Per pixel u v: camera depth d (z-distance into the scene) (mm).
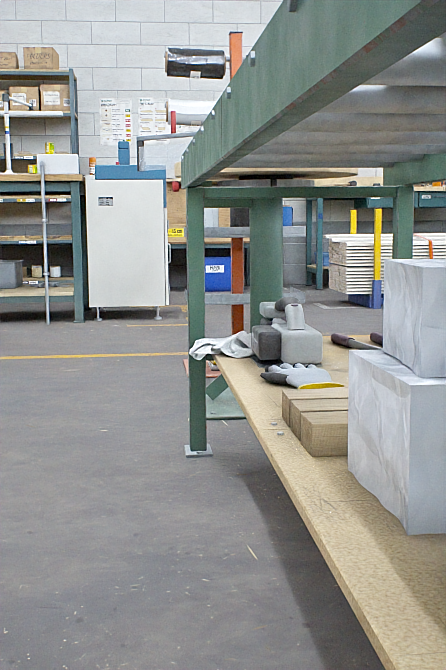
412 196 2214
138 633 1275
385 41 428
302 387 1526
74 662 1193
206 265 7421
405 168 2197
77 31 7638
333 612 1337
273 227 2761
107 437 2436
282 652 1215
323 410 1205
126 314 5683
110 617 1327
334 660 1192
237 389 1585
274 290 2790
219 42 7774
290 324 1858
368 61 481
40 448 2324
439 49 862
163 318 5428
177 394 3033
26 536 1673
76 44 7657
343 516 901
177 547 1609
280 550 1590
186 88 7798
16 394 3060
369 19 441
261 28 7795
